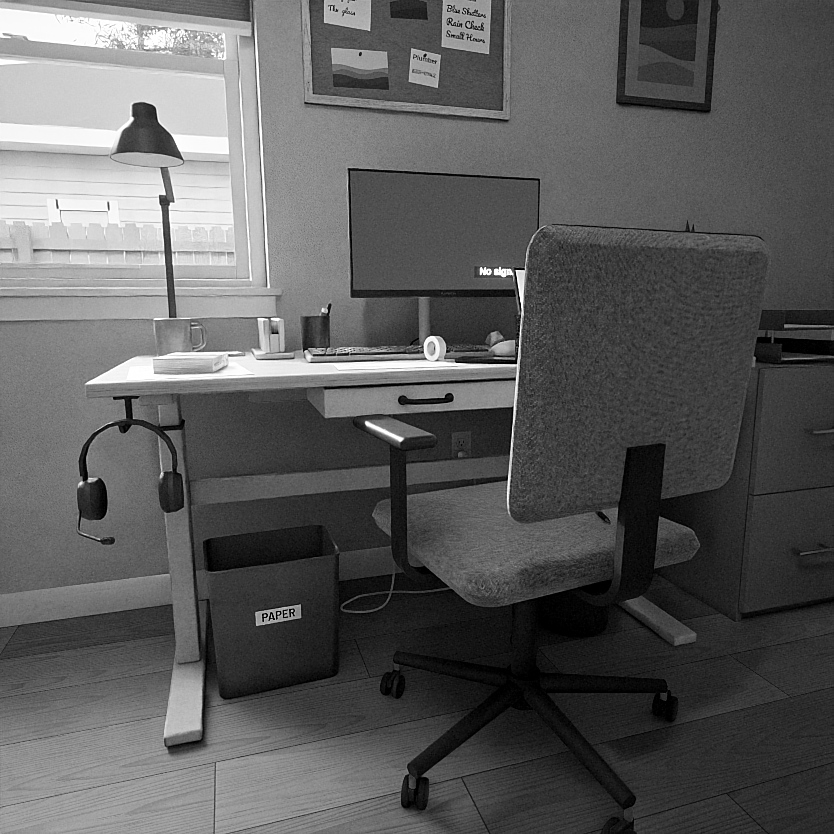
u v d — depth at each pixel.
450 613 1.770
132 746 1.244
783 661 1.517
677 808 1.078
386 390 1.197
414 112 1.819
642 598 1.776
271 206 1.752
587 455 0.857
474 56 1.838
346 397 1.176
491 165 1.919
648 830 1.033
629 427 0.877
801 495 1.669
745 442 1.634
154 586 1.821
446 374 1.219
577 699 1.378
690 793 1.111
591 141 2.002
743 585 1.672
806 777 1.145
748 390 1.614
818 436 1.651
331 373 1.156
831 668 1.486
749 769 1.166
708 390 0.926
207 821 1.060
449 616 1.753
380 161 1.819
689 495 1.847
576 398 0.822
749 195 2.214
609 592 0.945
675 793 1.111
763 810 1.072
